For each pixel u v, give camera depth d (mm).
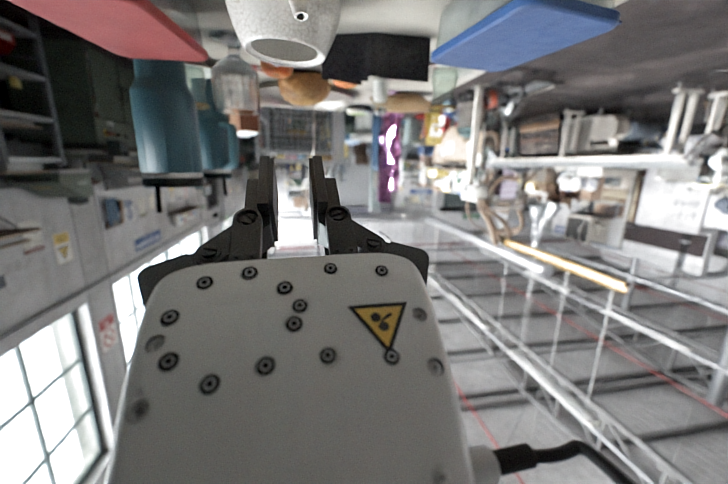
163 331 94
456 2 410
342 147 2268
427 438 83
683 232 7267
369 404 86
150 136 514
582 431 6740
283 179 13246
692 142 6520
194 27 506
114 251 3857
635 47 2454
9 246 2255
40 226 2787
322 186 155
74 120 2497
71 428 3291
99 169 3609
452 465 81
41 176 2476
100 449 3721
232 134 819
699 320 11688
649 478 3131
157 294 103
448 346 9641
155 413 80
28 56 2202
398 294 113
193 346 91
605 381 8537
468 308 6651
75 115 2490
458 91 4011
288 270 114
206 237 7508
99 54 2575
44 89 2256
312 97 725
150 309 100
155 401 82
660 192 7127
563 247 16750
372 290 112
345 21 472
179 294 103
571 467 5824
